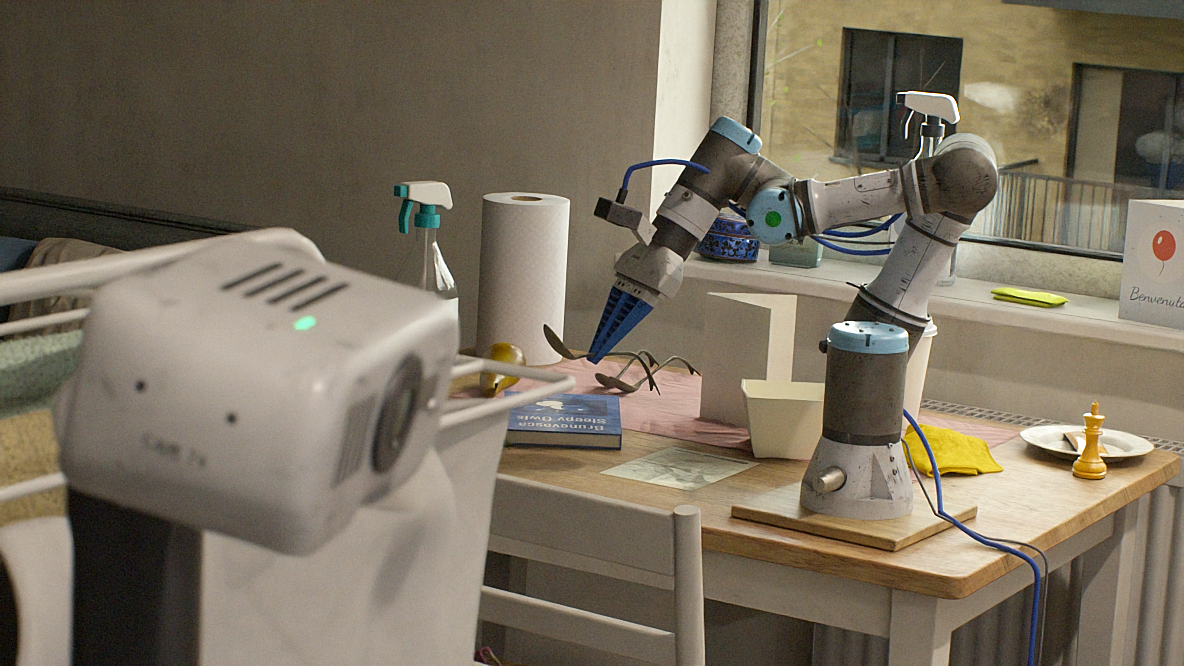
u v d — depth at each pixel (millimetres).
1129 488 3169
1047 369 3598
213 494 780
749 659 3910
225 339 783
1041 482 3154
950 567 2762
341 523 815
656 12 3837
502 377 3459
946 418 3478
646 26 3849
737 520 2904
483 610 2668
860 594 2845
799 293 3742
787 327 3399
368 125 4134
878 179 2884
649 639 2554
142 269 823
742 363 3334
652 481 3055
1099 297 3724
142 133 4377
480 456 1402
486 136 4022
